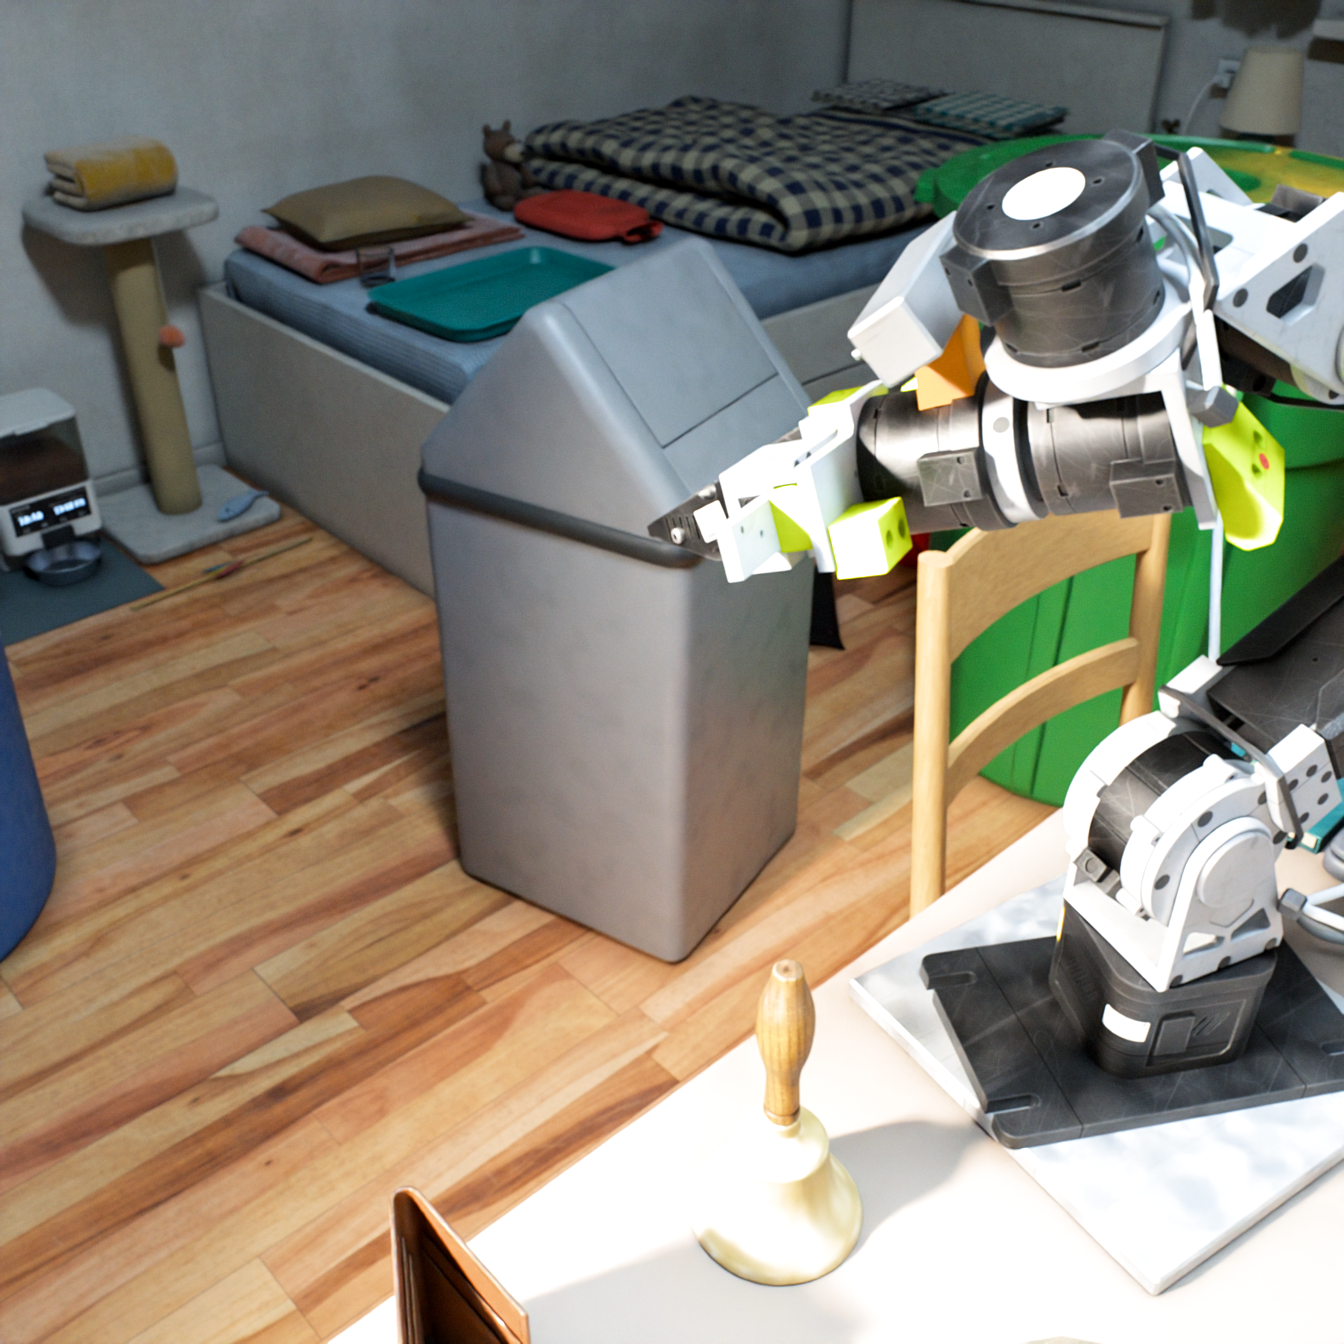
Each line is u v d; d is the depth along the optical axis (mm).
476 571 1652
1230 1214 643
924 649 1045
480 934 1869
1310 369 485
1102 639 1910
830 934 1871
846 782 2153
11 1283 1426
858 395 549
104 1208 1504
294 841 2029
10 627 2526
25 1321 1390
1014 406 509
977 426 510
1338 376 492
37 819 1874
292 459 2852
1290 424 1692
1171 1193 653
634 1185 672
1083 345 457
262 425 2900
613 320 1492
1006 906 820
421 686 2374
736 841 1845
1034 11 3463
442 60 3095
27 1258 1451
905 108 3502
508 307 2521
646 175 3020
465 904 1918
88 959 1824
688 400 1529
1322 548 1876
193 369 2992
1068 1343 500
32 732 2256
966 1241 646
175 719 2288
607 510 1497
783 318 2743
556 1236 648
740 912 1907
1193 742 640
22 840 1817
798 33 3794
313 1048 1699
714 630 1594
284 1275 1439
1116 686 1287
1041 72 3512
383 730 2265
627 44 3421
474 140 3237
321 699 2339
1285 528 1807
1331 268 464
